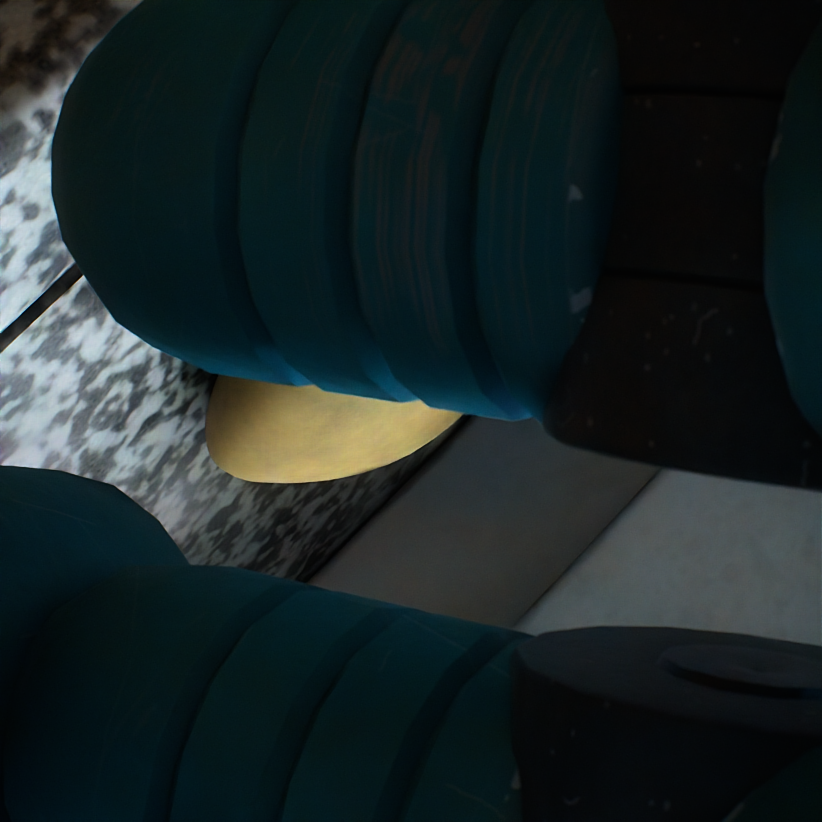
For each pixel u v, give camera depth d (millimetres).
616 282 80
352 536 322
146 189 93
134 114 93
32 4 167
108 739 94
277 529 289
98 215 96
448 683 90
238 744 91
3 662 101
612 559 292
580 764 80
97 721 95
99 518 115
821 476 75
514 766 84
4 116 162
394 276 86
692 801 76
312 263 89
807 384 72
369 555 317
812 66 70
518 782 84
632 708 78
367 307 88
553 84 81
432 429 234
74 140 96
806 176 69
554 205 81
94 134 95
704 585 289
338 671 93
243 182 89
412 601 313
